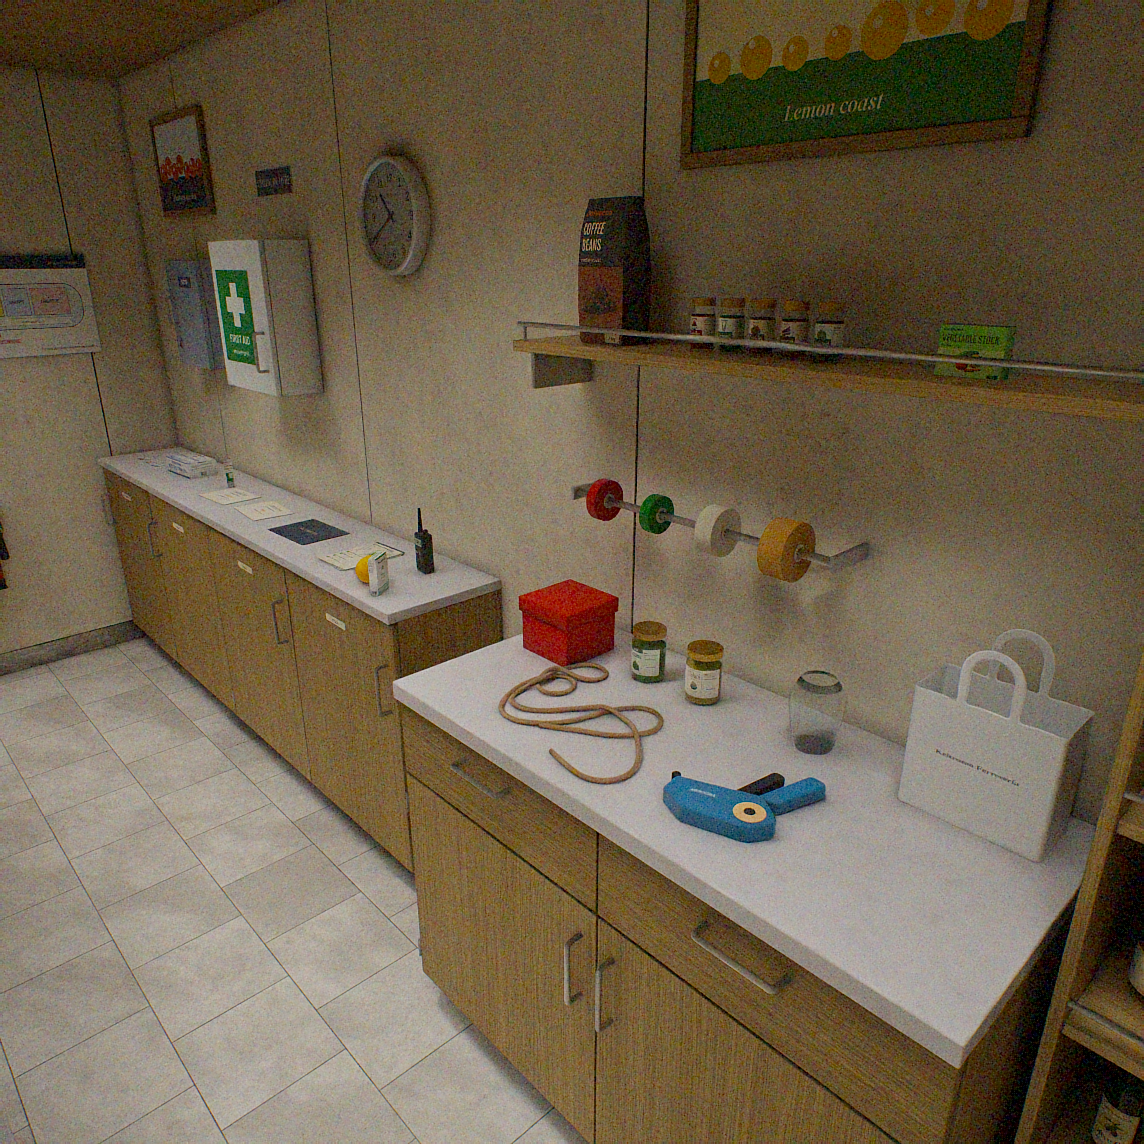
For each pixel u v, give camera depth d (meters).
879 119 1.309
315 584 2.420
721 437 1.697
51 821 2.836
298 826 2.807
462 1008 1.979
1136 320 1.142
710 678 1.675
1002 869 1.245
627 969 1.448
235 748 3.255
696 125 1.549
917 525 1.440
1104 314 1.167
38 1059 1.993
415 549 2.421
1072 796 1.290
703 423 1.722
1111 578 1.240
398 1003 2.140
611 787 1.441
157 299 3.824
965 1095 1.041
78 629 3.999
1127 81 1.087
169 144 3.281
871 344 1.422
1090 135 1.130
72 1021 2.092
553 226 1.898
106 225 3.656
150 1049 2.017
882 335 1.404
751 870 1.245
